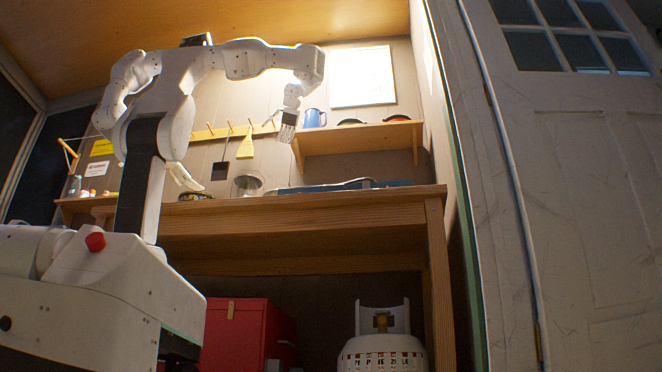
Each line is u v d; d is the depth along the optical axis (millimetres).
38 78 2967
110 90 1323
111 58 2859
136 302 650
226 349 1267
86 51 2766
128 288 625
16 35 2503
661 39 2349
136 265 662
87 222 2330
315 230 1406
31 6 2291
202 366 1245
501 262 953
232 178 2302
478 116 1212
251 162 2339
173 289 822
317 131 2098
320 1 2497
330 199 1402
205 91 2752
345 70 2604
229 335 1292
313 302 1847
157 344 716
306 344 1747
